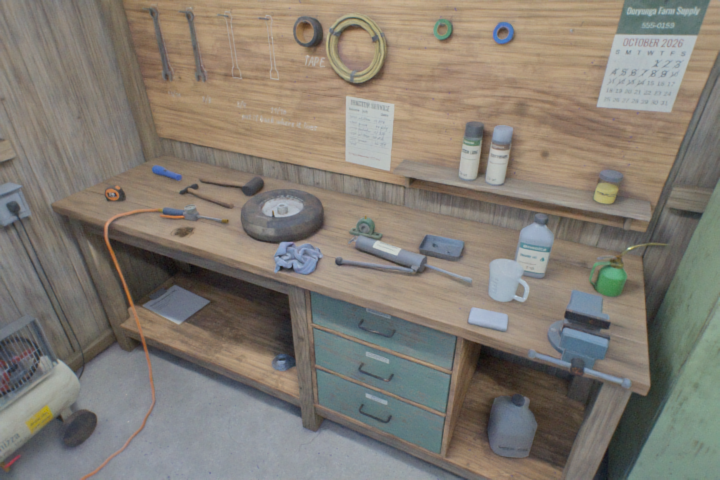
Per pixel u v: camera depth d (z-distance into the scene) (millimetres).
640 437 1548
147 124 2387
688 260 1510
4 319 2050
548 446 1820
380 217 1927
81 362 2396
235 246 1741
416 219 1912
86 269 2345
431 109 1737
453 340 1468
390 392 1736
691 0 1283
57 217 2150
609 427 1362
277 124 2080
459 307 1444
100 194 2107
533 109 1584
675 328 1465
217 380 2343
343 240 1776
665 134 1458
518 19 1475
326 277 1576
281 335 2333
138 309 2507
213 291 2633
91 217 1941
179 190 2142
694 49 1330
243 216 1777
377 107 1827
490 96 1623
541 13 1441
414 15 1602
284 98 1996
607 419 1351
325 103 1921
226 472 1939
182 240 1778
